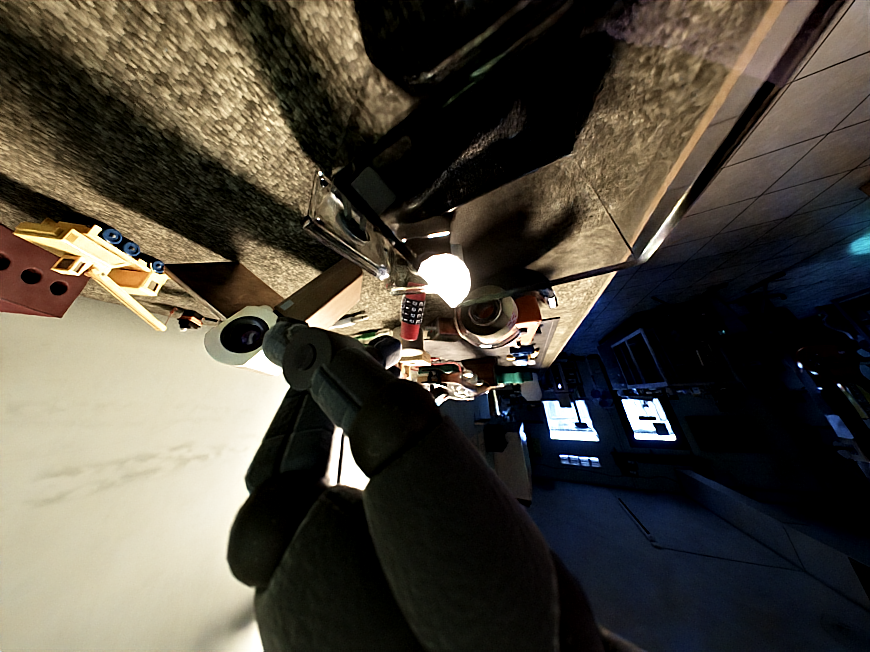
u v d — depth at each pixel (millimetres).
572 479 4291
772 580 1788
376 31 66
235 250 165
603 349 3438
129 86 75
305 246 162
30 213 125
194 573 263
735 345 3491
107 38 64
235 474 326
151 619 224
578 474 4275
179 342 301
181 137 92
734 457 3381
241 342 119
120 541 221
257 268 188
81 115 82
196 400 305
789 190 917
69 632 180
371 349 93
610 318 2538
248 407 361
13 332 193
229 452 325
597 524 2839
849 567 1504
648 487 3740
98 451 222
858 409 1483
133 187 113
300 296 145
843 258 1421
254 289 167
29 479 184
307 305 144
